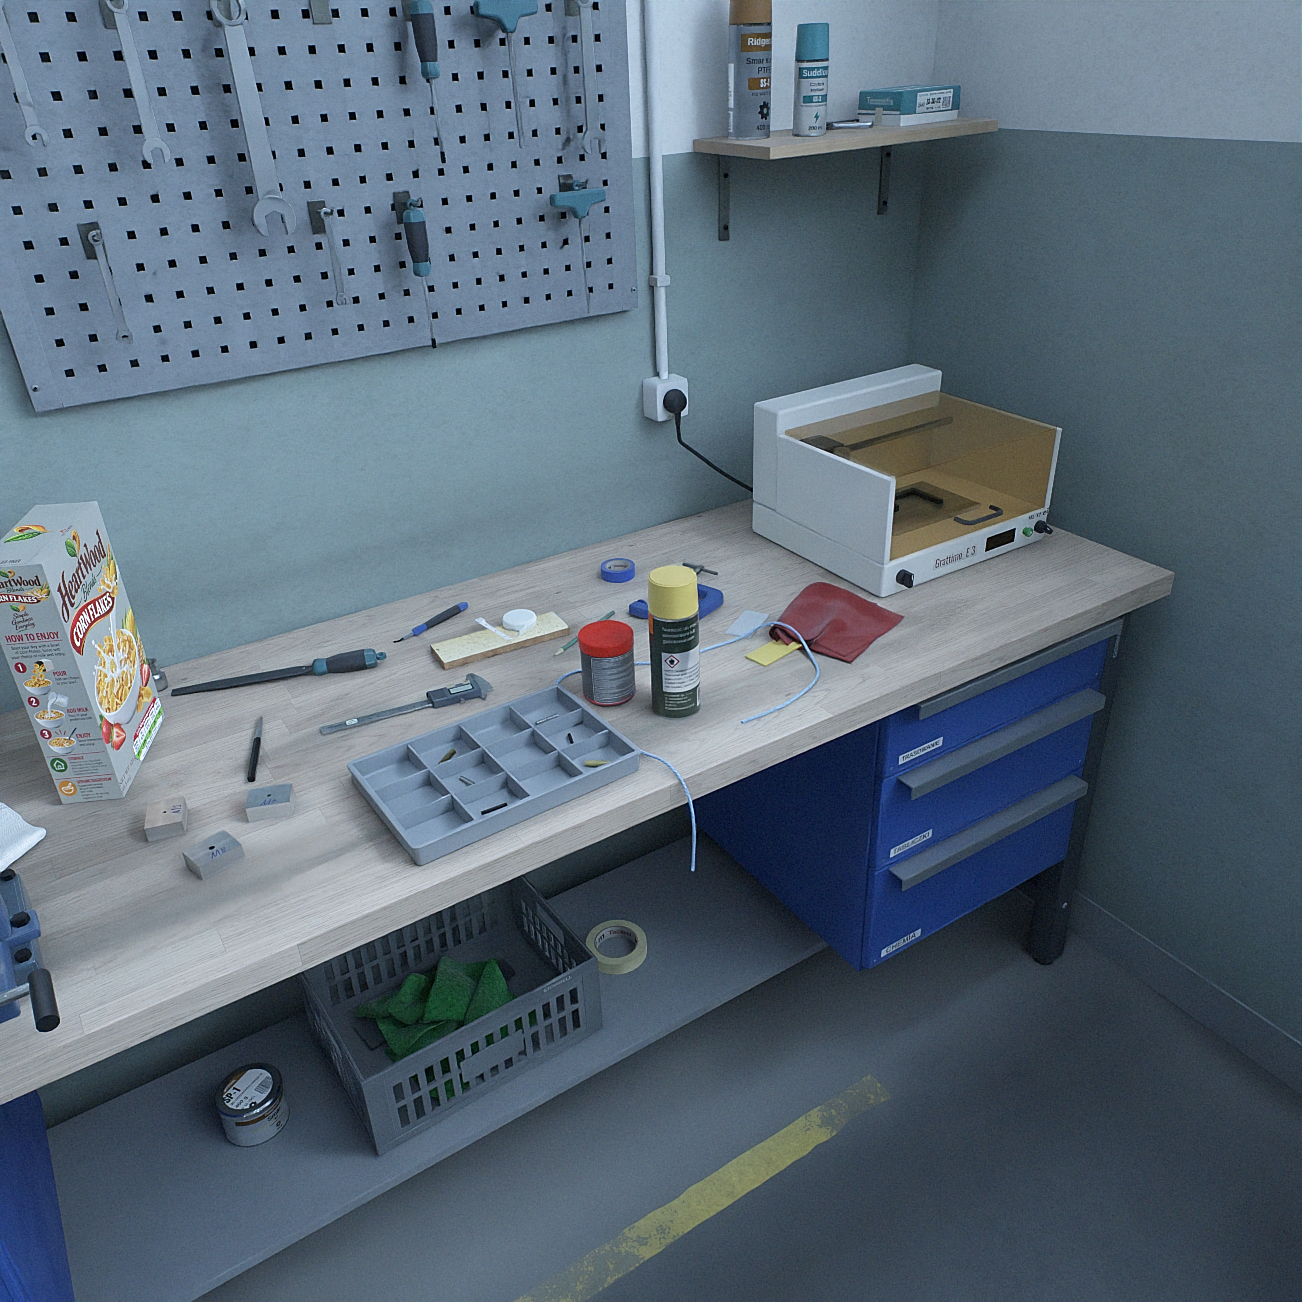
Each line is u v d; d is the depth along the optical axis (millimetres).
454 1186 1846
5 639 1229
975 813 1815
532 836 1255
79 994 1076
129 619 1413
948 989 2174
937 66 1953
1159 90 1638
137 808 1331
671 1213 1789
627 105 1652
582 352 1806
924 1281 1684
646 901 2132
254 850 1253
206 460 1551
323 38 1400
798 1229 1760
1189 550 1813
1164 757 1978
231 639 1678
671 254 1823
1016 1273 1692
